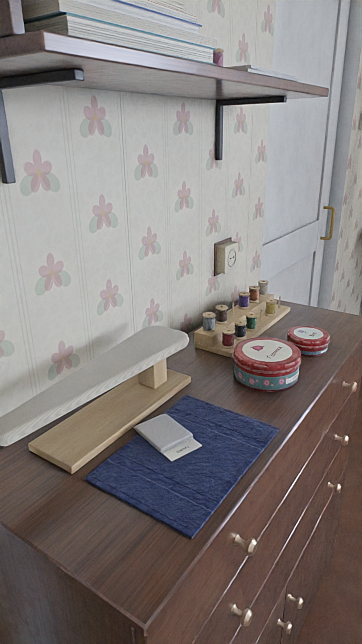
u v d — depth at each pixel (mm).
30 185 688
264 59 1199
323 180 1976
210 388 885
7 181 640
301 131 1692
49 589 595
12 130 645
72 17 439
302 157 1753
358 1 1786
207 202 1114
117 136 817
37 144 683
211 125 1058
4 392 729
